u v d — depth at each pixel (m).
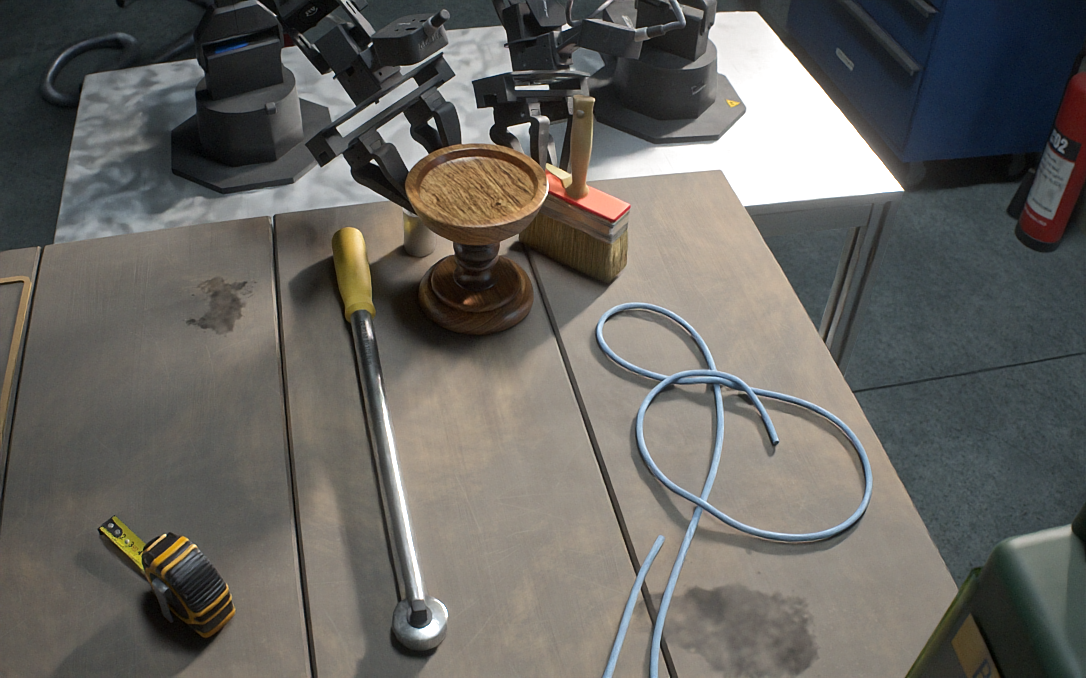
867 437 0.868
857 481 0.834
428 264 1.002
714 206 1.087
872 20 2.450
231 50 1.176
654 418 0.875
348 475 0.820
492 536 0.785
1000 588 0.489
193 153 1.253
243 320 0.938
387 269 0.995
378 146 0.878
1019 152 2.517
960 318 2.249
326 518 0.789
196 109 1.219
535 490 0.817
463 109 1.354
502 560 0.770
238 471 0.817
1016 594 0.478
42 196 2.441
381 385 0.861
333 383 0.888
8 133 2.641
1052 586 0.473
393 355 0.915
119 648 0.698
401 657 0.709
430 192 0.884
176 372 0.889
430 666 0.705
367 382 0.861
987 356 2.166
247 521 0.783
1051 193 2.331
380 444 0.816
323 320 0.942
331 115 1.335
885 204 1.292
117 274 0.977
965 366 2.142
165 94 1.368
